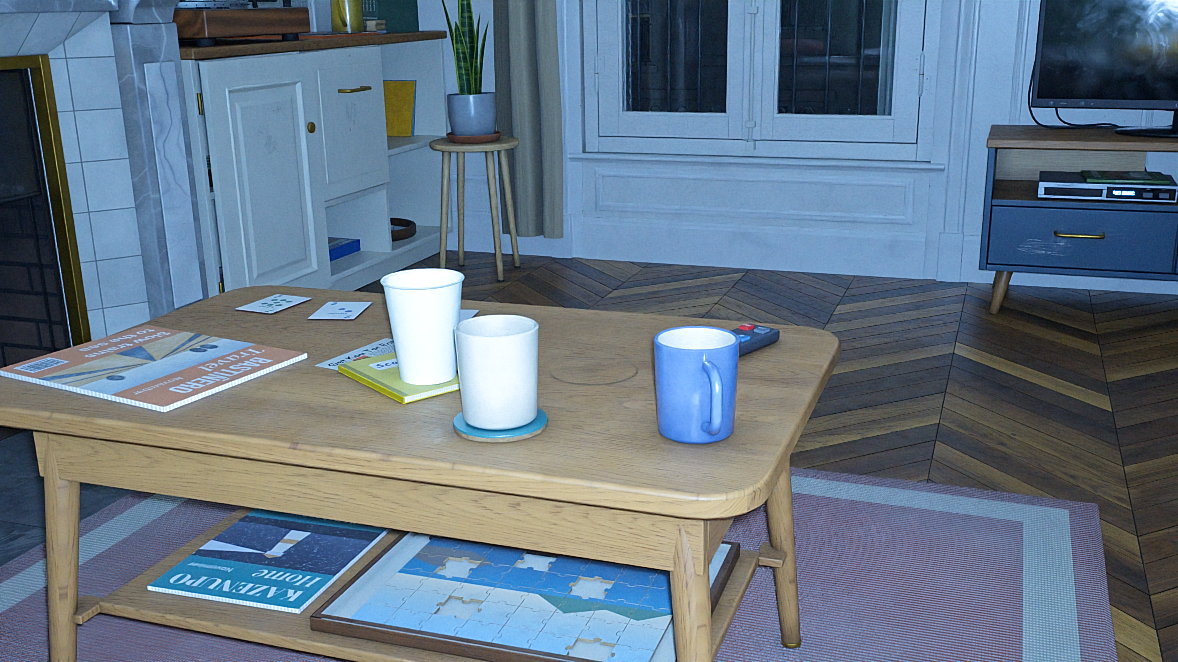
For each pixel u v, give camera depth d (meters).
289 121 2.976
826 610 1.634
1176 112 2.975
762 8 3.480
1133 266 2.945
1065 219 2.968
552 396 1.232
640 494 0.999
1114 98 3.014
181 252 2.573
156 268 2.523
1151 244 2.917
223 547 1.509
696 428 1.084
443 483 1.068
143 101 2.433
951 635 1.566
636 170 3.731
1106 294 3.295
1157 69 2.955
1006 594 1.669
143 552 1.844
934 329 2.988
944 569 1.743
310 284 3.120
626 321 1.509
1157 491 2.014
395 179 3.989
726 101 3.617
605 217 3.813
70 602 1.361
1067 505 1.952
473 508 1.137
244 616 1.351
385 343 1.430
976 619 1.605
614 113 3.742
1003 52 3.276
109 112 2.426
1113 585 1.702
